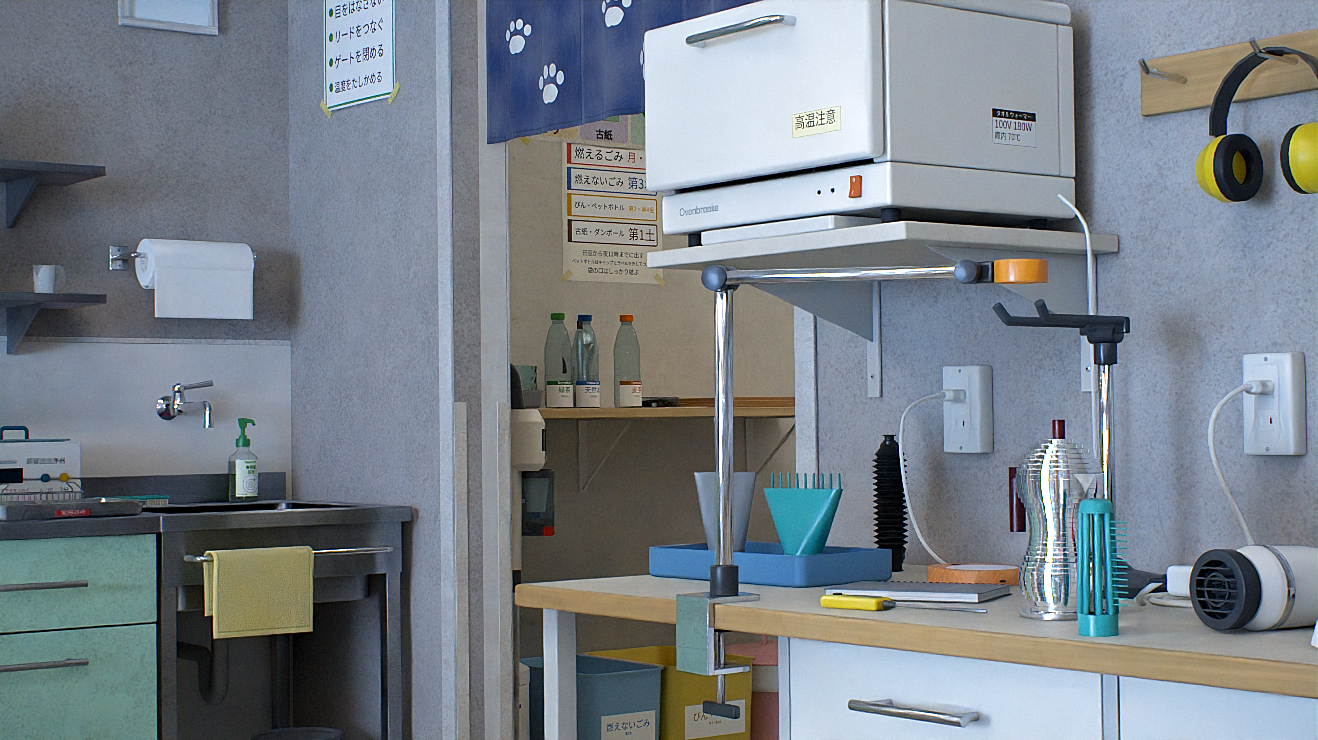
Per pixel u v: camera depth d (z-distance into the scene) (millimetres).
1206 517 2515
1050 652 1922
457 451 3916
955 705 2124
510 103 3879
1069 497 2094
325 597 3949
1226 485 2335
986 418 2791
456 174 3935
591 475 4882
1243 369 2439
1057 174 2611
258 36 4437
